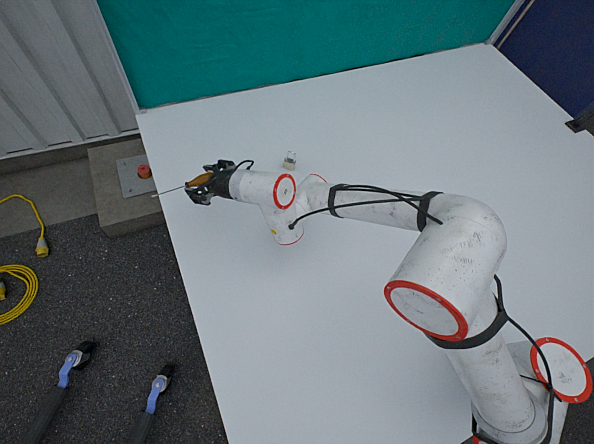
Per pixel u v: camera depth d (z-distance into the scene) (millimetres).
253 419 717
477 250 431
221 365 762
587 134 1342
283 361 782
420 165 1151
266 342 798
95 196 1754
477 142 1244
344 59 1318
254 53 1119
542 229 1073
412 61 1456
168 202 958
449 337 438
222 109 1172
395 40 1346
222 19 982
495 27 1540
